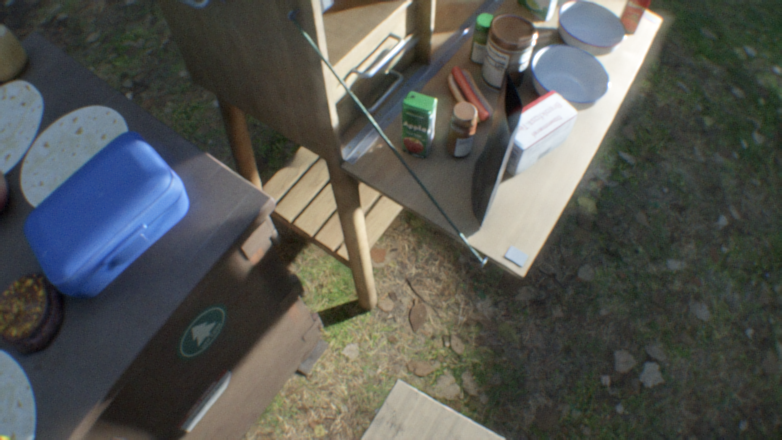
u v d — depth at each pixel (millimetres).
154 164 561
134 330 539
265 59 693
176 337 633
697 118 1802
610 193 1625
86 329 537
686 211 1593
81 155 660
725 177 1667
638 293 1454
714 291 1451
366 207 1334
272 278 808
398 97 895
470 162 828
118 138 583
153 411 671
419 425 785
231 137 1107
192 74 912
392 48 777
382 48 804
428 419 790
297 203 1340
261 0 579
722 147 1734
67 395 497
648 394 1304
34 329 506
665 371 1334
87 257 507
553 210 785
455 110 750
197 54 824
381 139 850
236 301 737
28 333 502
